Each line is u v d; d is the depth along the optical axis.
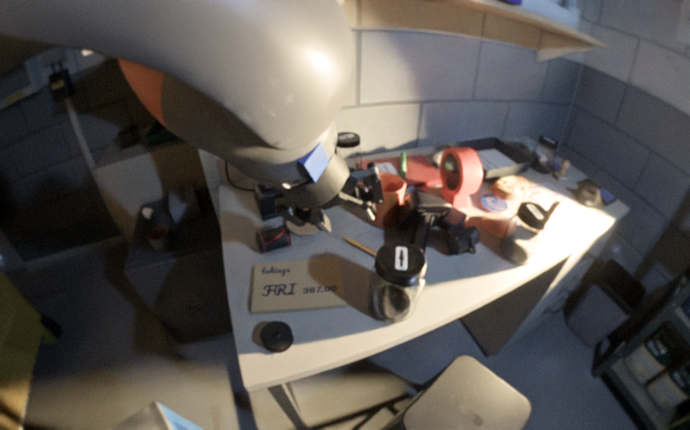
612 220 0.678
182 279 0.940
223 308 1.104
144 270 0.853
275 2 0.101
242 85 0.115
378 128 0.878
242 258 0.573
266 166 0.225
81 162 1.234
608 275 1.090
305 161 0.232
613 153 1.007
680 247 0.732
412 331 0.452
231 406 0.950
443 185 0.727
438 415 0.549
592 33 0.893
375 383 1.055
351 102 0.793
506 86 0.948
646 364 0.723
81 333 1.083
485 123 1.022
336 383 1.055
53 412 0.728
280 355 0.417
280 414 0.944
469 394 0.582
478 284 0.523
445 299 0.500
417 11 0.677
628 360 0.822
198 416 0.897
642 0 0.588
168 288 0.938
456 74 0.848
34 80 0.807
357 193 0.376
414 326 0.459
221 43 0.096
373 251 0.576
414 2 0.657
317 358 0.416
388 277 0.404
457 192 0.662
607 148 1.032
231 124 0.143
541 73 0.966
